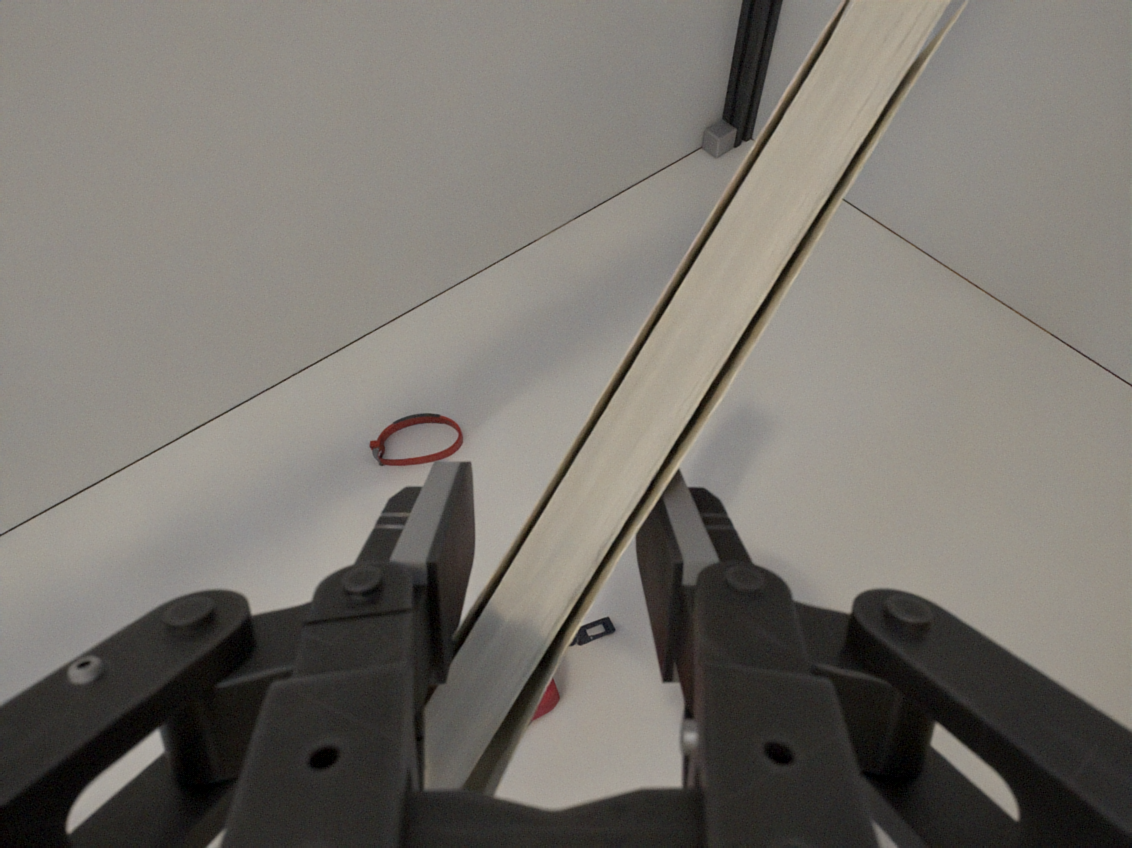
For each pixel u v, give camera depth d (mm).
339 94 469
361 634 71
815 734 53
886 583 495
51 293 444
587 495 98
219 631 72
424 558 88
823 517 525
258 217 495
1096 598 482
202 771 74
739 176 97
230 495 563
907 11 91
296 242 530
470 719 102
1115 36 454
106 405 528
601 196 725
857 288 649
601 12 558
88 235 433
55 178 400
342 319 617
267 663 74
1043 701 64
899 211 667
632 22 585
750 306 95
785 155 93
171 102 409
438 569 88
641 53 617
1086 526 510
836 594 492
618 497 98
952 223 627
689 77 680
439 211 598
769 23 659
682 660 89
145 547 541
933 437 557
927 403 575
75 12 354
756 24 650
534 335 639
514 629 100
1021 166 548
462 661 100
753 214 94
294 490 562
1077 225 538
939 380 587
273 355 596
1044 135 522
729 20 659
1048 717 62
